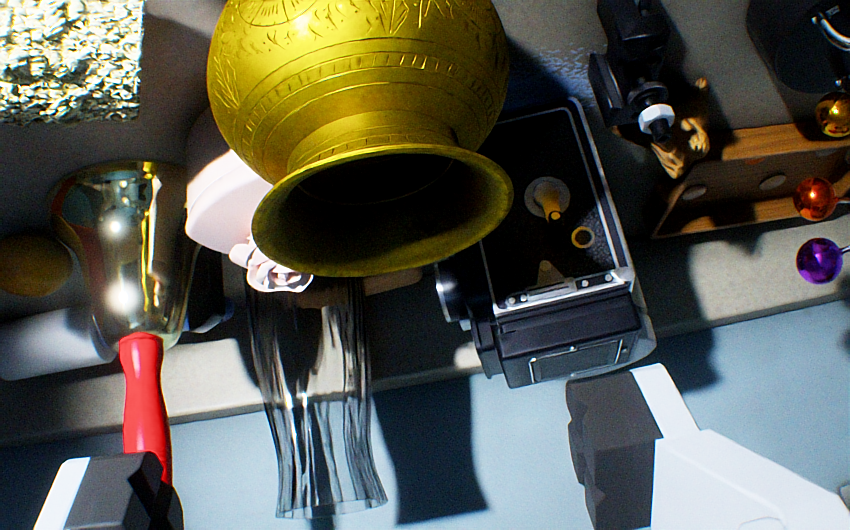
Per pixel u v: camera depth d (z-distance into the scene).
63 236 0.442
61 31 0.273
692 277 0.629
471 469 0.605
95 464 0.105
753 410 0.611
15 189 0.420
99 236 0.420
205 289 0.515
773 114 0.492
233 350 0.622
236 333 0.628
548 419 0.618
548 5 0.361
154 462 0.109
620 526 0.101
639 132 0.438
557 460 0.604
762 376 0.622
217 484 0.608
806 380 0.618
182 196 0.436
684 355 0.634
